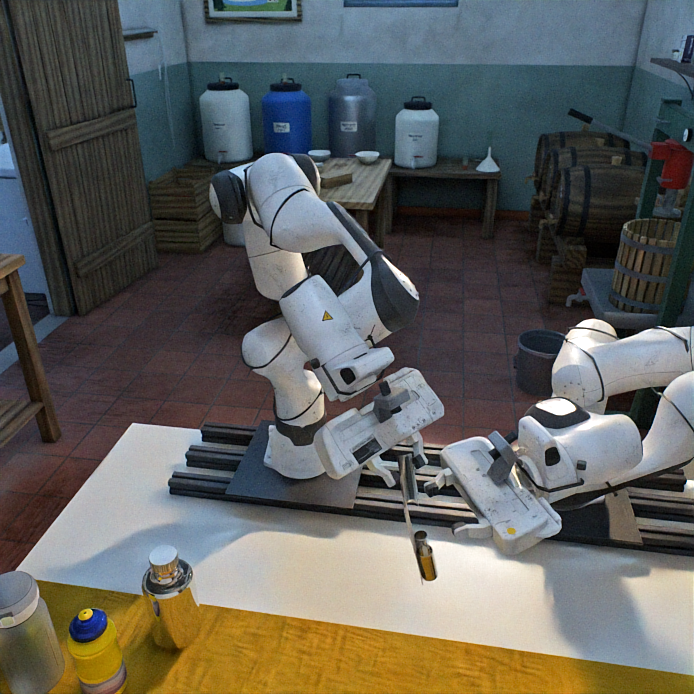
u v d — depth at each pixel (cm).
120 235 422.2
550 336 325.9
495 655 114.9
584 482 91.3
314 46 523.7
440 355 353.6
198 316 397.9
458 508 142.3
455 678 111.1
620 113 511.9
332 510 145.8
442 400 314.5
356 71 527.7
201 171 514.2
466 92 522.2
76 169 374.1
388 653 115.3
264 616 122.3
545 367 307.9
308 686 109.9
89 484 155.7
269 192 109.8
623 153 423.3
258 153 564.9
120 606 124.5
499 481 91.5
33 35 330.5
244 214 122.3
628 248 282.2
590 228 383.4
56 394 320.9
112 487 154.7
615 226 379.4
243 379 332.5
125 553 136.4
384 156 552.2
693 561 133.8
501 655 114.9
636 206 372.1
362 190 352.5
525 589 127.7
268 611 123.4
